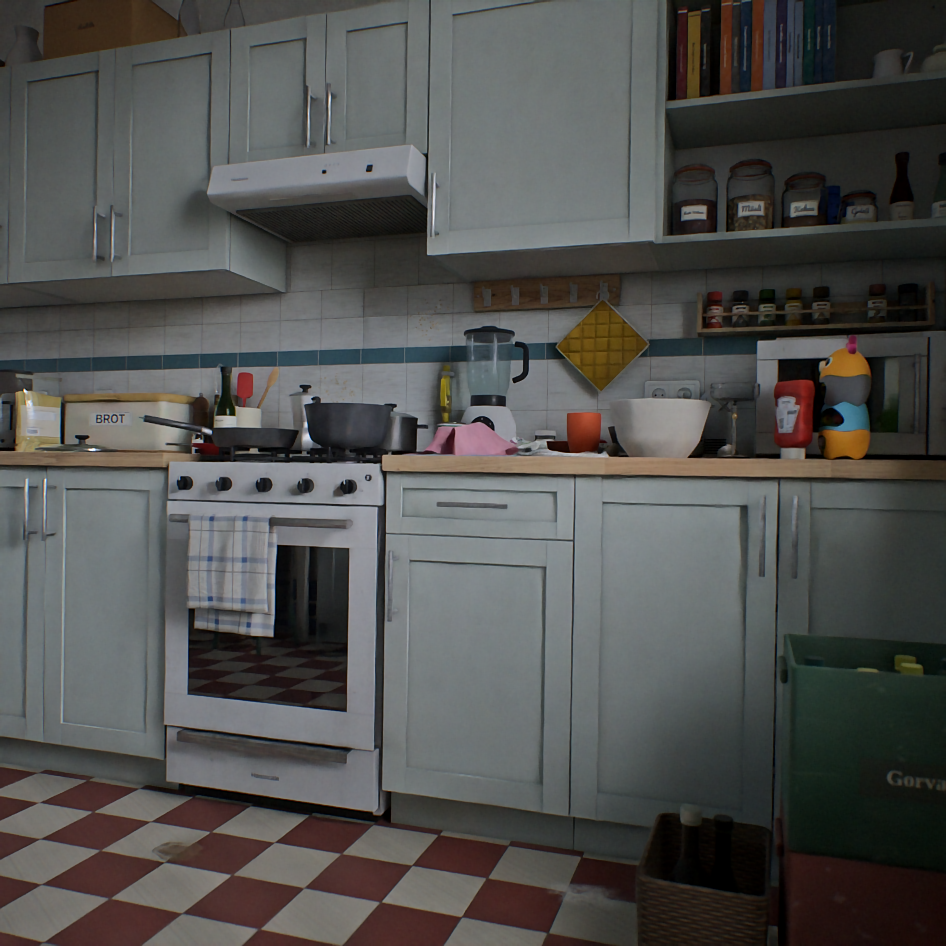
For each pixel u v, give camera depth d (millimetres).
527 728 1984
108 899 1743
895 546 1748
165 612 2280
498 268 2447
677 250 2220
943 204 2052
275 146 2469
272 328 2850
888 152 2271
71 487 2376
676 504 1882
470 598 2027
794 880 1341
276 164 2352
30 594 2419
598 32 2183
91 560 2364
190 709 2228
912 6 2254
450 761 2042
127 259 2617
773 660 1812
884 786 1301
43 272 2715
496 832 2061
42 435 2571
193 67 2555
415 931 1638
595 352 2478
